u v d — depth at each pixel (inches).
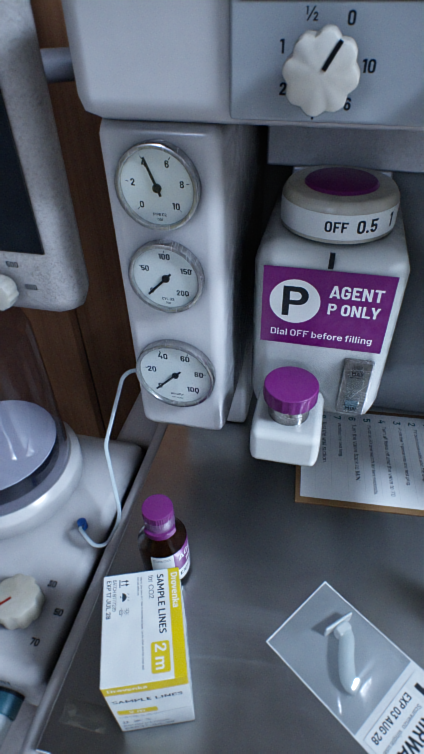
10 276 17.33
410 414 27.08
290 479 23.93
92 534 22.57
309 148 17.21
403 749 15.73
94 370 41.08
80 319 37.49
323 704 16.76
